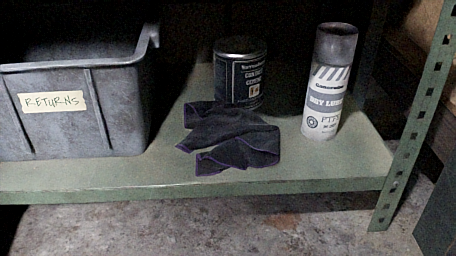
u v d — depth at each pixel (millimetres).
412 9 766
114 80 509
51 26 744
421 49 735
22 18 729
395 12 873
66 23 743
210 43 903
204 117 698
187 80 837
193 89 801
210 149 622
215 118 668
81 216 682
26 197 555
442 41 422
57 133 565
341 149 616
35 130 558
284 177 561
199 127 658
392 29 832
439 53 432
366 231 640
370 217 668
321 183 564
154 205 702
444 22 407
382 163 584
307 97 612
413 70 676
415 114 487
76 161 602
